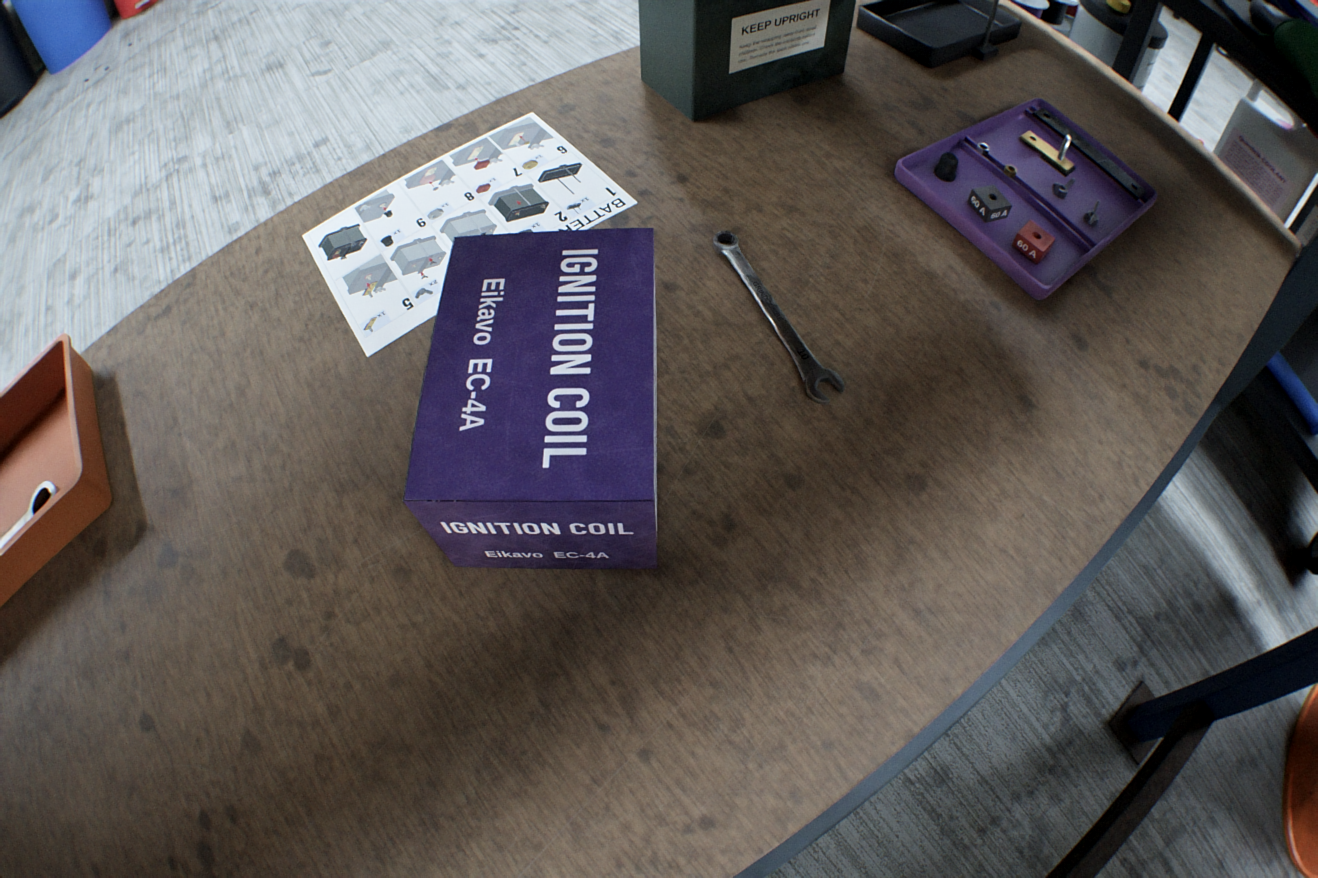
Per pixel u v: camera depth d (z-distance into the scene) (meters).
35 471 0.388
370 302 0.450
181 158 1.261
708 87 0.509
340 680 0.334
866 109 0.549
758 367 0.422
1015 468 0.388
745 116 0.539
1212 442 0.889
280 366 0.428
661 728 0.326
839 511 0.378
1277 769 0.630
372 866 0.287
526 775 0.314
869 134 0.531
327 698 0.329
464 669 0.339
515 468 0.297
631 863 0.293
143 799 0.289
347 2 1.567
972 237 0.468
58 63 1.715
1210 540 0.812
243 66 1.445
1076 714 0.715
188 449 0.399
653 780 0.313
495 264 0.351
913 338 0.432
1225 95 1.463
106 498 0.372
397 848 0.293
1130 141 0.557
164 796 0.292
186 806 0.291
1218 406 0.688
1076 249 0.470
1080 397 0.412
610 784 0.312
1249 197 0.536
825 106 0.549
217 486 0.387
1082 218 0.488
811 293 0.449
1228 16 0.586
